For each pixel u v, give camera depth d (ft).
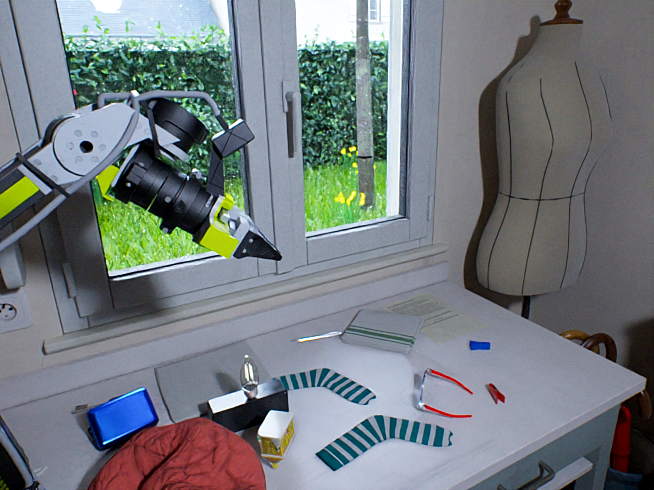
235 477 2.252
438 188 4.625
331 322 4.168
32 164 1.438
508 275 4.355
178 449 2.270
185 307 3.645
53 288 3.199
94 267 3.229
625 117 4.383
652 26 4.058
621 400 3.203
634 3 4.146
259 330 3.987
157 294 3.492
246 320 3.900
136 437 2.426
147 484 2.178
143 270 3.468
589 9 4.489
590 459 3.578
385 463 2.657
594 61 4.536
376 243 4.360
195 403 3.136
